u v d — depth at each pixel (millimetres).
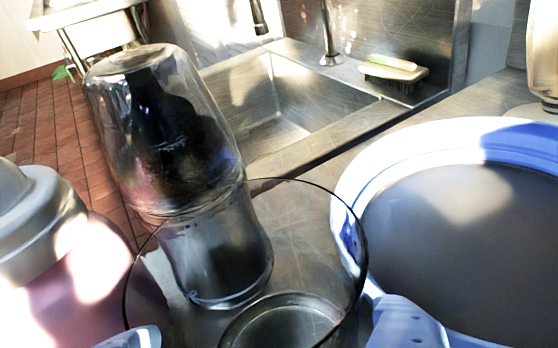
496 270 198
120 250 176
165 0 1694
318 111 632
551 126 242
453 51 432
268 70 729
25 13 3952
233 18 1036
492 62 431
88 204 1982
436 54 454
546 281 188
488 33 419
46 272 150
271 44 747
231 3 992
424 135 279
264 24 507
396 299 82
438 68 461
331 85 567
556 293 183
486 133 270
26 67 4169
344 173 244
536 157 252
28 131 3019
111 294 165
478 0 412
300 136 689
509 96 343
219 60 1328
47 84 4047
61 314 148
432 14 433
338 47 626
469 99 353
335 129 435
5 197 139
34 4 1900
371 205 261
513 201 235
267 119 767
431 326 65
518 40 366
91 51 2076
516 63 378
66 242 151
